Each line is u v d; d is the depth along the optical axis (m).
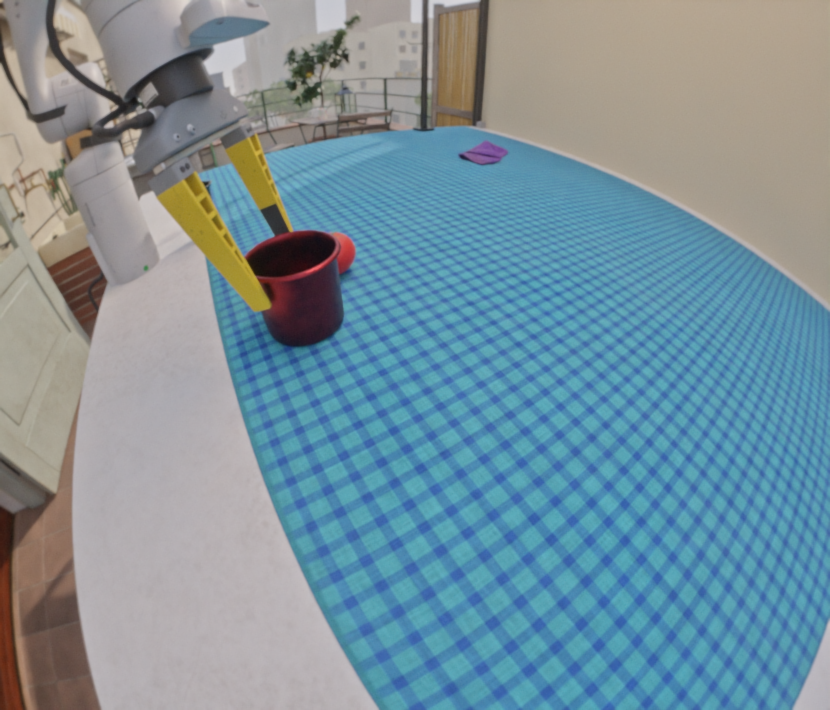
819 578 0.126
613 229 0.517
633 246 0.476
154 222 0.583
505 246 0.445
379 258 0.417
